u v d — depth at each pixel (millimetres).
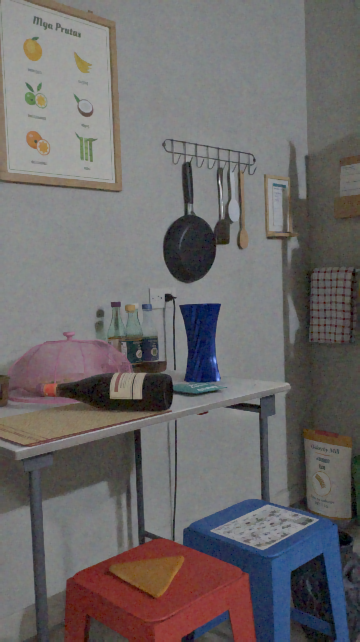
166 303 2135
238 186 2398
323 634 1624
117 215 1986
